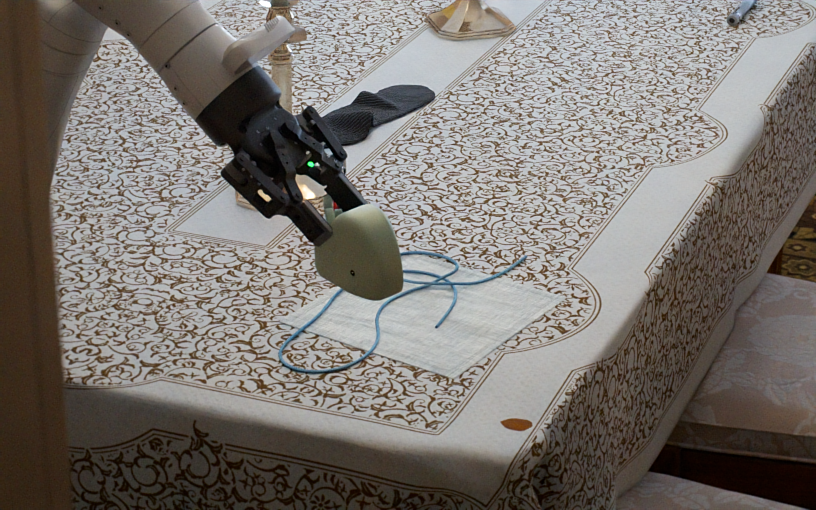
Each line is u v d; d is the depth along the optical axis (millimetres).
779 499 2685
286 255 2465
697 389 2715
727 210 2716
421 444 2048
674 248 2484
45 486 506
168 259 2455
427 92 2960
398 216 2571
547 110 2908
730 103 2932
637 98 2952
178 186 2657
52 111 1921
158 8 1821
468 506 2040
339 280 1825
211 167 2716
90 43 1884
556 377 2184
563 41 3180
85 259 2454
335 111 2888
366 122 2812
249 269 2429
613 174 2695
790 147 3039
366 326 2292
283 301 2352
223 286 2387
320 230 1807
